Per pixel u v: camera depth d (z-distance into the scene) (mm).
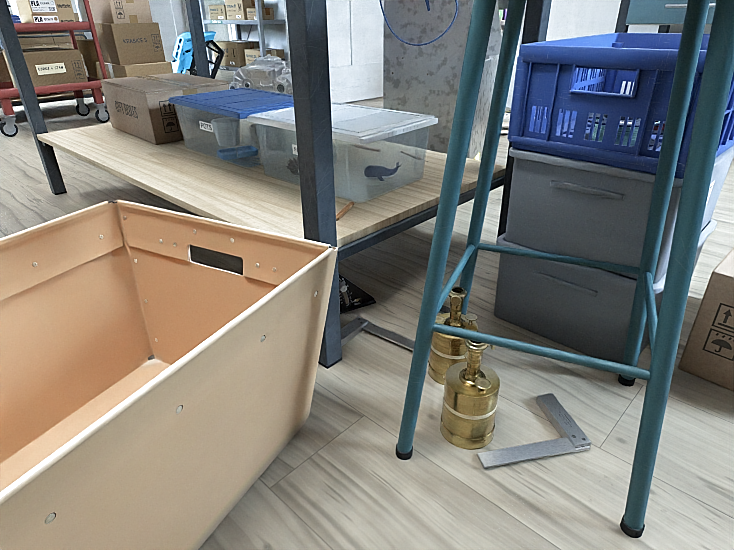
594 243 858
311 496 684
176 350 915
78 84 2803
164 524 526
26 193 1846
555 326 969
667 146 658
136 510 472
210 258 1342
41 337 777
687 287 500
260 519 655
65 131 1748
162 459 482
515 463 727
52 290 786
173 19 5413
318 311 694
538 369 912
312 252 698
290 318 624
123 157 1429
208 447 552
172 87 1532
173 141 1586
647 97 721
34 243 755
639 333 812
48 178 1806
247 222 981
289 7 661
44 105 3559
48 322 784
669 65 684
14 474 723
